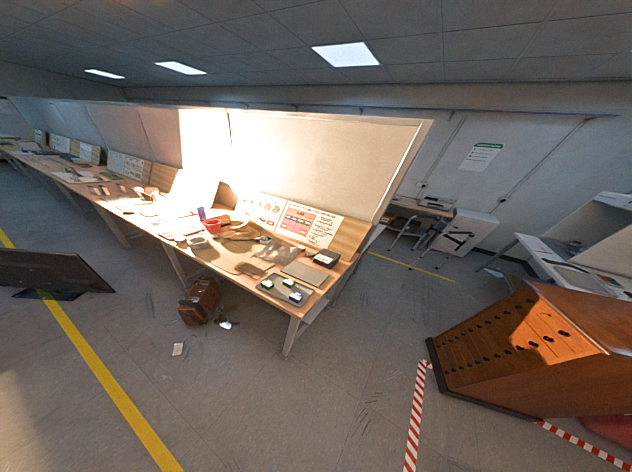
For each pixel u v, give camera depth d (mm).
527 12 1131
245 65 2600
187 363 1188
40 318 1337
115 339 1268
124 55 2815
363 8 1266
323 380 1189
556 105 2017
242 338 1373
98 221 2650
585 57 1488
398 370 1296
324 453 909
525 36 1338
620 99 1818
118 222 2688
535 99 2064
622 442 1047
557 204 2402
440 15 1238
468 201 2856
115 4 1572
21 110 3524
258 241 1219
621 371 673
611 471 966
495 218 2578
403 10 1239
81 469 790
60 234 2269
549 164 2260
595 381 745
